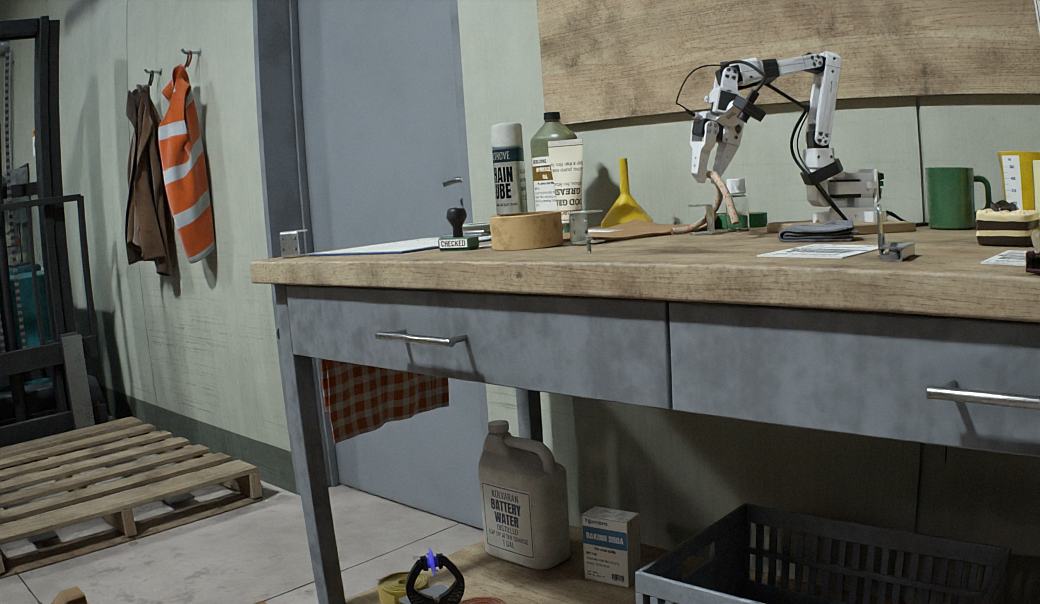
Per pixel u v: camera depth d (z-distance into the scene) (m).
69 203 4.273
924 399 0.736
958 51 1.225
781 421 0.848
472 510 2.538
